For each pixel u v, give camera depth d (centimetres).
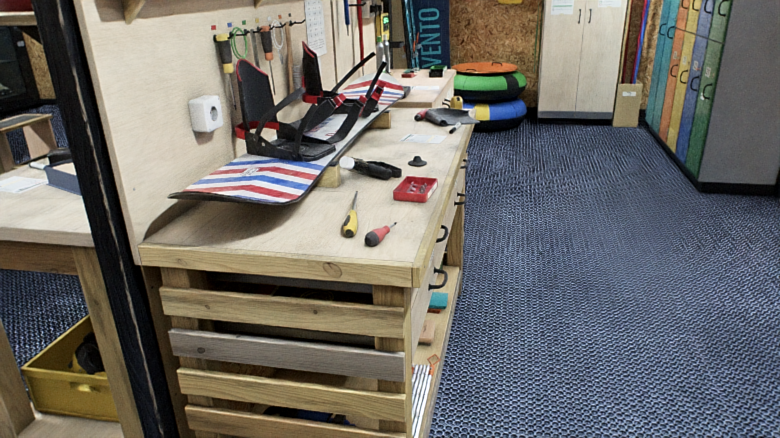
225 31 154.6
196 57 141.4
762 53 347.0
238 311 125.8
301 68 210.5
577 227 338.8
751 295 262.8
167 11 128.7
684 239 320.0
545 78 553.5
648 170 434.1
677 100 438.9
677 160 445.5
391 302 118.7
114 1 111.8
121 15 114.0
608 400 201.1
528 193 394.1
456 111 226.7
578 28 530.0
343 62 261.3
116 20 112.7
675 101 444.3
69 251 132.9
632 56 573.6
